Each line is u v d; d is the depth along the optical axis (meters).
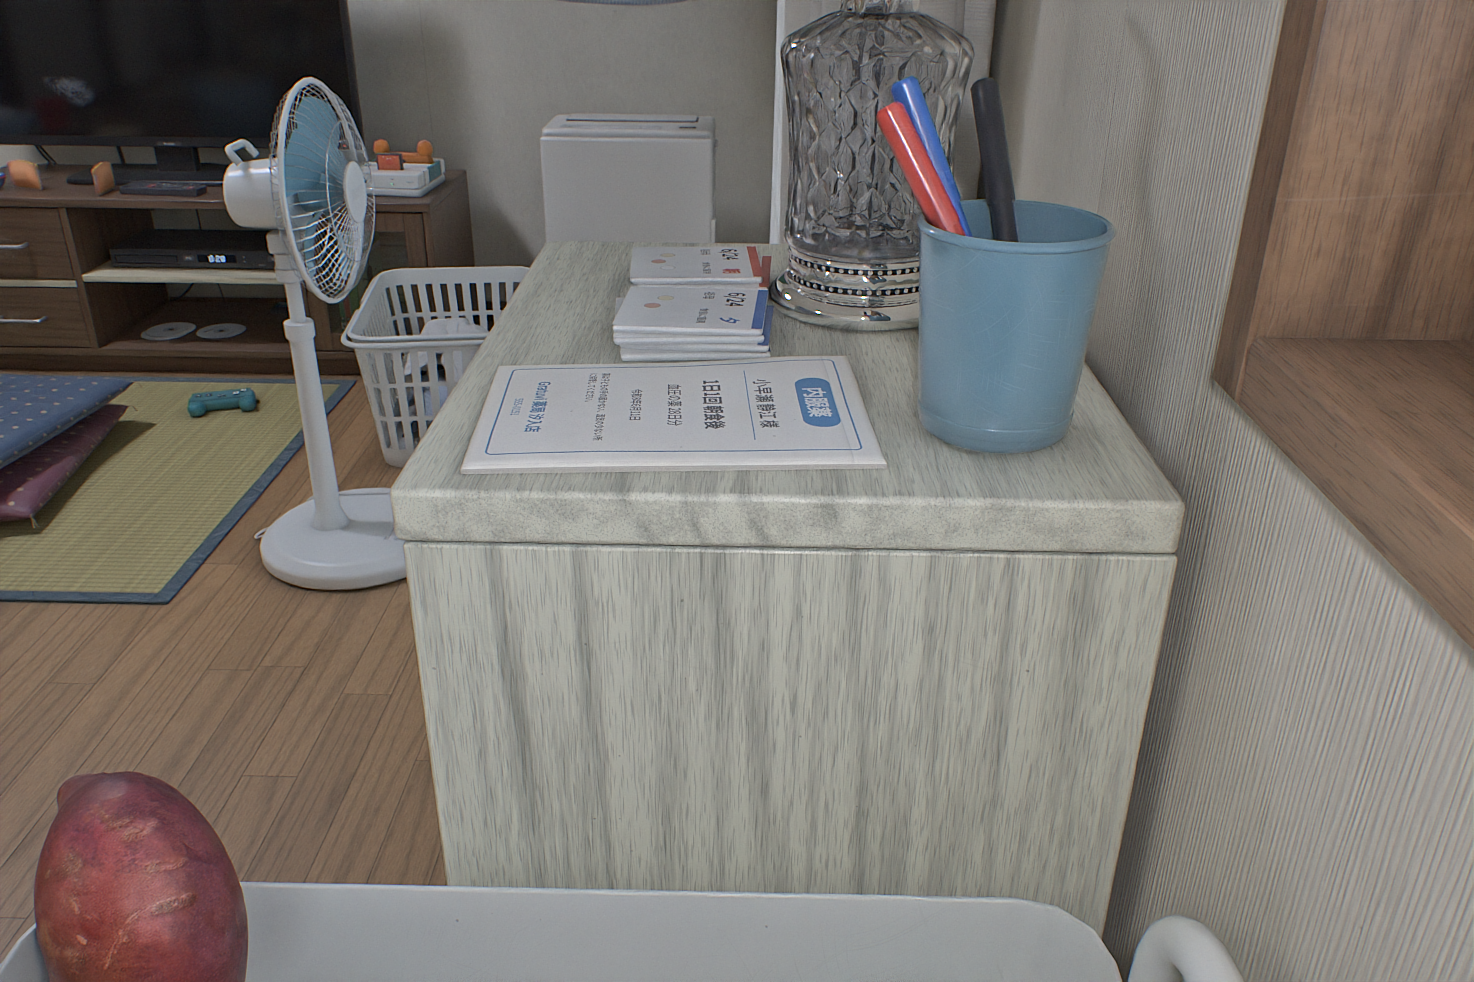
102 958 0.392
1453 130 0.349
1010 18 0.801
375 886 0.459
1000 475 0.446
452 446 0.465
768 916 0.460
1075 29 0.637
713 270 0.634
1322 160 0.354
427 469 0.446
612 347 0.571
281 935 0.468
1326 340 0.374
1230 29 0.428
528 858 0.507
